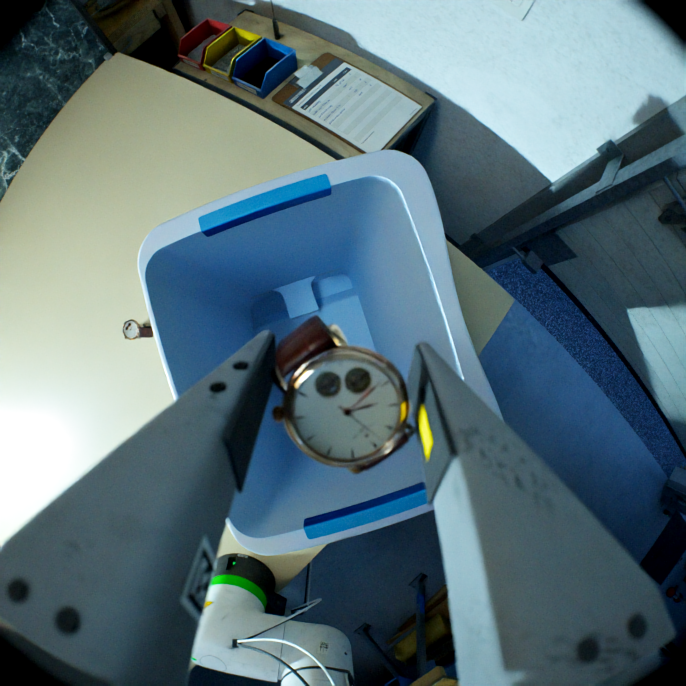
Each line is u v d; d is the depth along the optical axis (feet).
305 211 0.950
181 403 0.238
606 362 4.993
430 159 3.157
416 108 2.191
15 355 1.861
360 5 1.657
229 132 1.883
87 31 1.373
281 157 1.905
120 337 1.903
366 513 0.862
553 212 2.079
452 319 0.859
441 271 0.854
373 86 2.172
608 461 5.078
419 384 0.333
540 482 0.187
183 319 1.014
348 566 4.925
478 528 0.168
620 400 5.039
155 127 1.854
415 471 1.003
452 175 3.164
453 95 2.115
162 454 0.189
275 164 1.906
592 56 1.034
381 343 1.705
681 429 2.926
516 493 0.180
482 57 1.589
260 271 1.390
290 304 1.792
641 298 2.141
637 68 0.876
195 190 1.890
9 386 1.865
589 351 4.967
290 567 2.000
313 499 1.024
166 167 1.874
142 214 1.880
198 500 0.174
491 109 2.001
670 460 5.196
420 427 0.307
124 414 1.921
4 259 1.824
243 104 2.220
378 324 1.634
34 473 1.897
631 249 1.846
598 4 0.709
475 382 0.868
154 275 0.874
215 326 1.291
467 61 1.702
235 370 0.287
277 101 2.149
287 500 1.063
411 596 5.001
